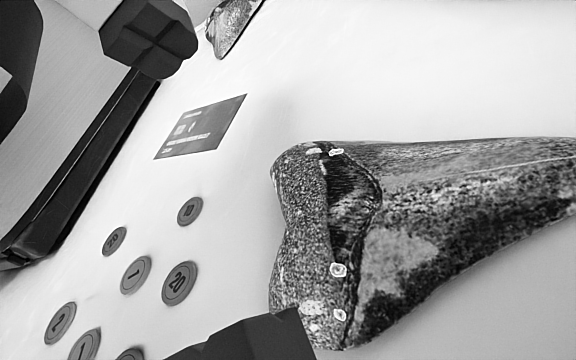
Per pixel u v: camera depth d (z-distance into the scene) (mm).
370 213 106
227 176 207
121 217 260
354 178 117
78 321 208
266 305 134
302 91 215
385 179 111
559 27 132
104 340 181
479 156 103
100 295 211
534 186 93
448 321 95
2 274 344
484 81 137
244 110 247
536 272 90
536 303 86
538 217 92
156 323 166
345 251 105
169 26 84
